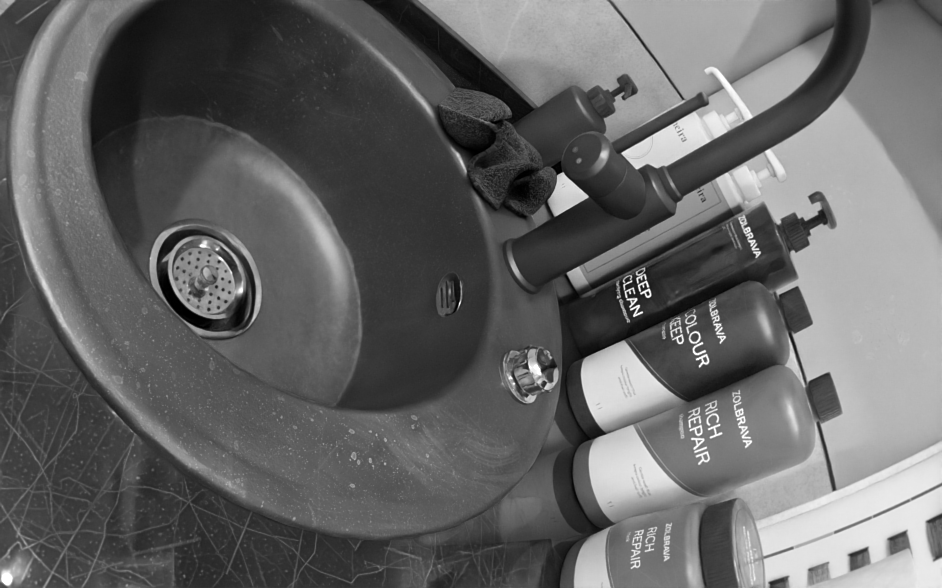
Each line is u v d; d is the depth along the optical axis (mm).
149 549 171
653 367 425
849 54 290
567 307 548
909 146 434
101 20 239
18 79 186
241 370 243
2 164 175
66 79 211
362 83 497
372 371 501
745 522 322
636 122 699
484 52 603
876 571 126
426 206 528
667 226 516
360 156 544
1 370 151
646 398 430
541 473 395
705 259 454
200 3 344
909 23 457
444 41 567
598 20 570
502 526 337
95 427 176
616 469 398
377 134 528
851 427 401
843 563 331
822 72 318
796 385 339
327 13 438
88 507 159
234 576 194
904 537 299
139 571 163
